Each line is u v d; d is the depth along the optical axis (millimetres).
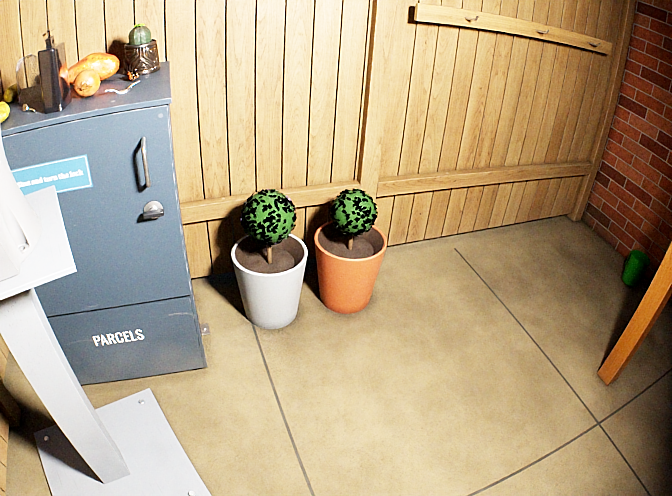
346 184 1858
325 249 1763
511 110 1953
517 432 1368
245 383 1520
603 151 2313
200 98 1475
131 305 1278
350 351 1676
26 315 720
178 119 1490
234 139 1611
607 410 1410
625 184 2190
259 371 1570
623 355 1424
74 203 1018
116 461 1082
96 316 1254
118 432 1270
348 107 1690
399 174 1955
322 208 1923
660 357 1618
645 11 1708
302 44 1483
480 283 2039
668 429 1285
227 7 1317
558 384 1538
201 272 1899
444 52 1673
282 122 1651
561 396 1488
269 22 1397
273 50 1463
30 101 1008
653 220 2020
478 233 2388
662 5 1580
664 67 1716
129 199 1073
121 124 957
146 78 1119
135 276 1208
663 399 1416
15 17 1040
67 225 1042
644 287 2050
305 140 1712
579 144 2252
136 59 1124
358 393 1515
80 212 1038
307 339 1714
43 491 1028
